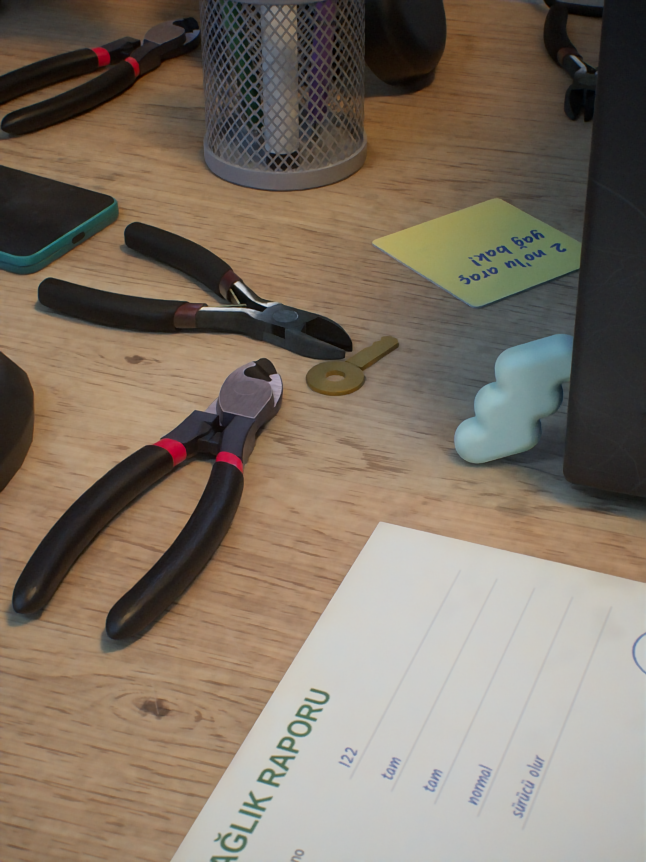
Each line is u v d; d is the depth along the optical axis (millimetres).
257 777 499
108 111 907
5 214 786
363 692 528
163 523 603
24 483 624
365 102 914
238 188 829
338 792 494
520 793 493
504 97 917
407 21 888
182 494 617
